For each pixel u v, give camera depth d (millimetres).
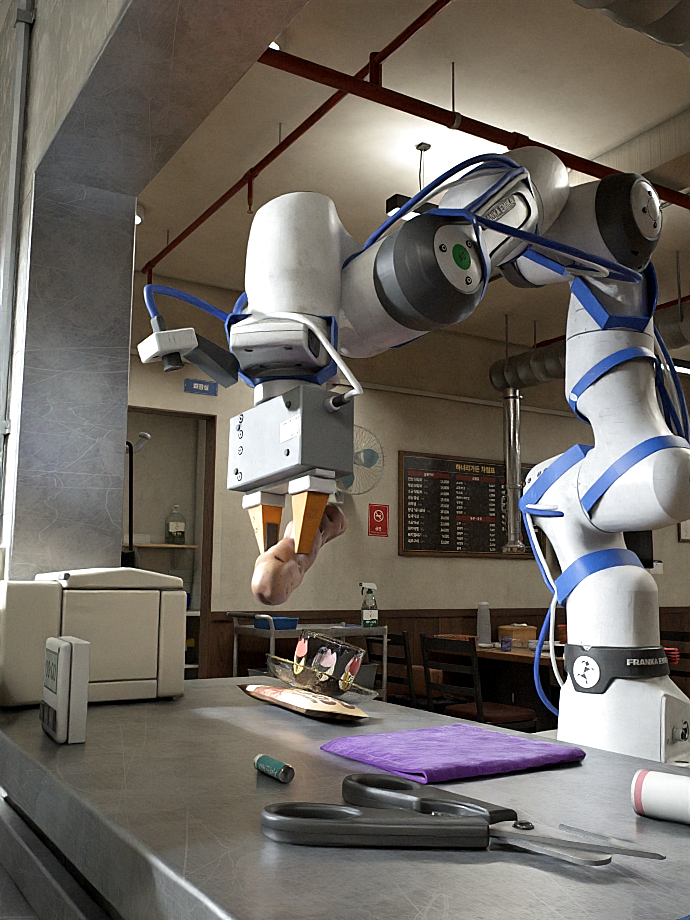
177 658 917
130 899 418
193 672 6530
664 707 1031
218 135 3378
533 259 1100
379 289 779
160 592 920
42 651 848
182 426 6990
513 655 4902
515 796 515
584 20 2668
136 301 4859
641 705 1034
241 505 5054
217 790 523
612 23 2681
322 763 603
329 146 3456
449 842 411
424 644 4755
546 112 3191
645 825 456
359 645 5367
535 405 6337
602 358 1104
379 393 5639
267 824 424
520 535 5542
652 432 1054
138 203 3996
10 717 790
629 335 1104
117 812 472
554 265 1088
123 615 892
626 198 1025
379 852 406
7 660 831
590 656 1058
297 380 759
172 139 987
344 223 4199
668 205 3915
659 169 3277
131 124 955
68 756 619
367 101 3129
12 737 691
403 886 361
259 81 3010
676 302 4989
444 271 755
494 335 6080
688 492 1015
